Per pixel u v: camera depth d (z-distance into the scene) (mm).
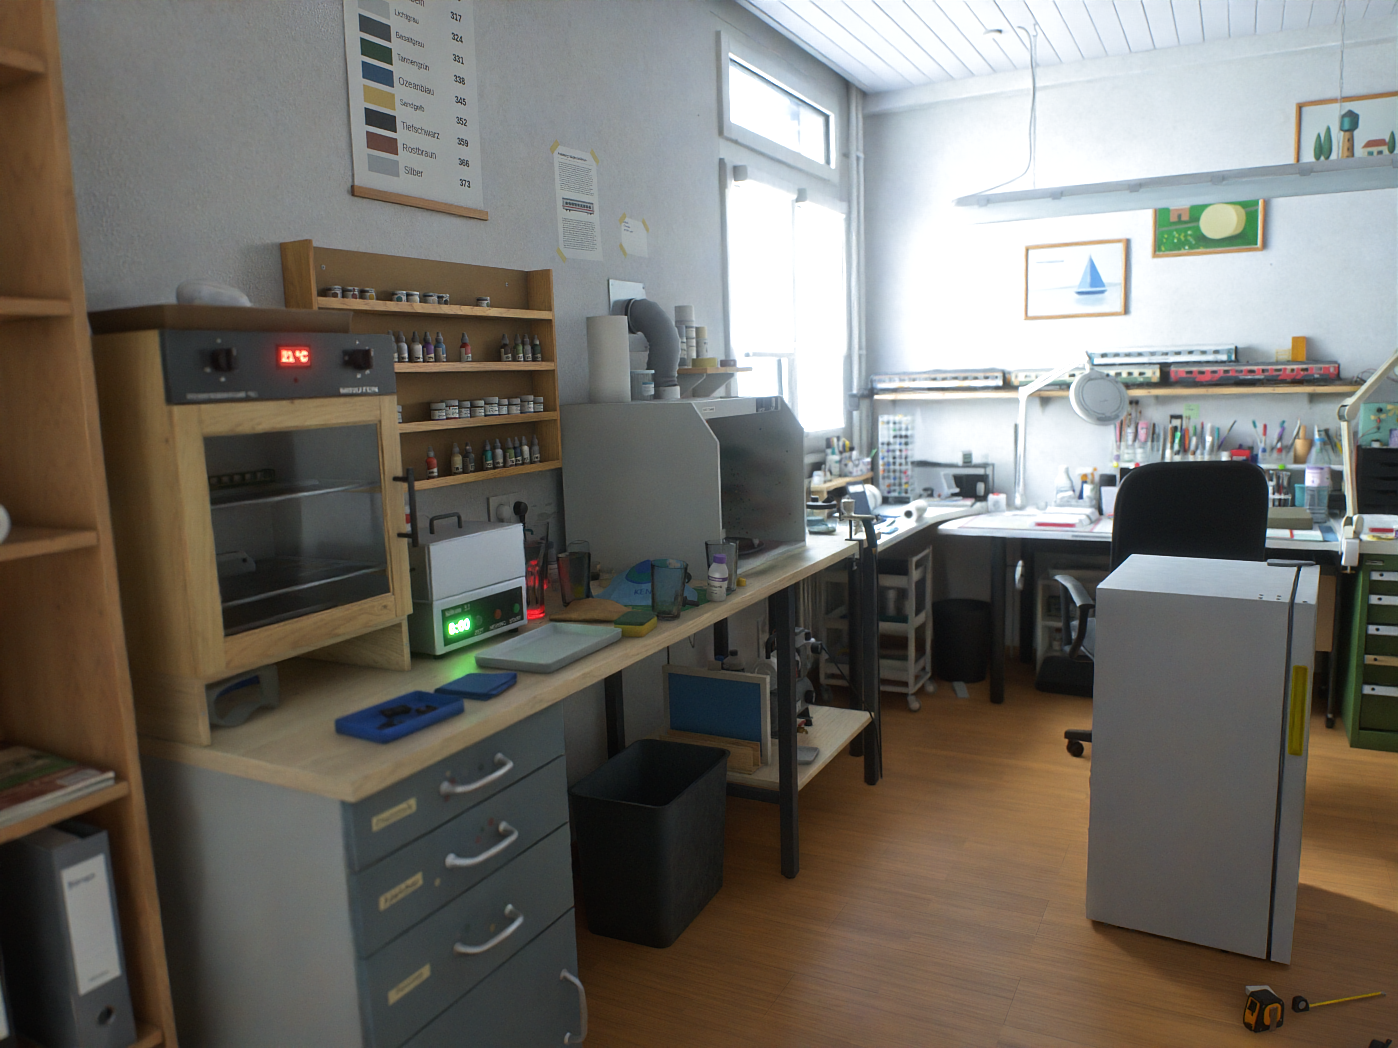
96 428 1347
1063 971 2344
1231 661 2277
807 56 4307
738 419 3145
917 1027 2164
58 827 1450
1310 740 3698
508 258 2618
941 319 4841
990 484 4850
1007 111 4566
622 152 3070
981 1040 2113
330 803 1393
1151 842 2427
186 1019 1638
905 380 4865
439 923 1546
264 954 1514
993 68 4380
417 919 1502
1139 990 2259
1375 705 3573
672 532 2655
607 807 2477
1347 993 2209
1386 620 3520
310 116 2044
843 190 4751
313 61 2044
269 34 1948
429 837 1519
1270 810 2277
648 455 2654
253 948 1524
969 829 3094
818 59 4417
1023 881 2767
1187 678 2332
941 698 4336
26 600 1464
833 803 3318
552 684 1770
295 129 2013
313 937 1454
